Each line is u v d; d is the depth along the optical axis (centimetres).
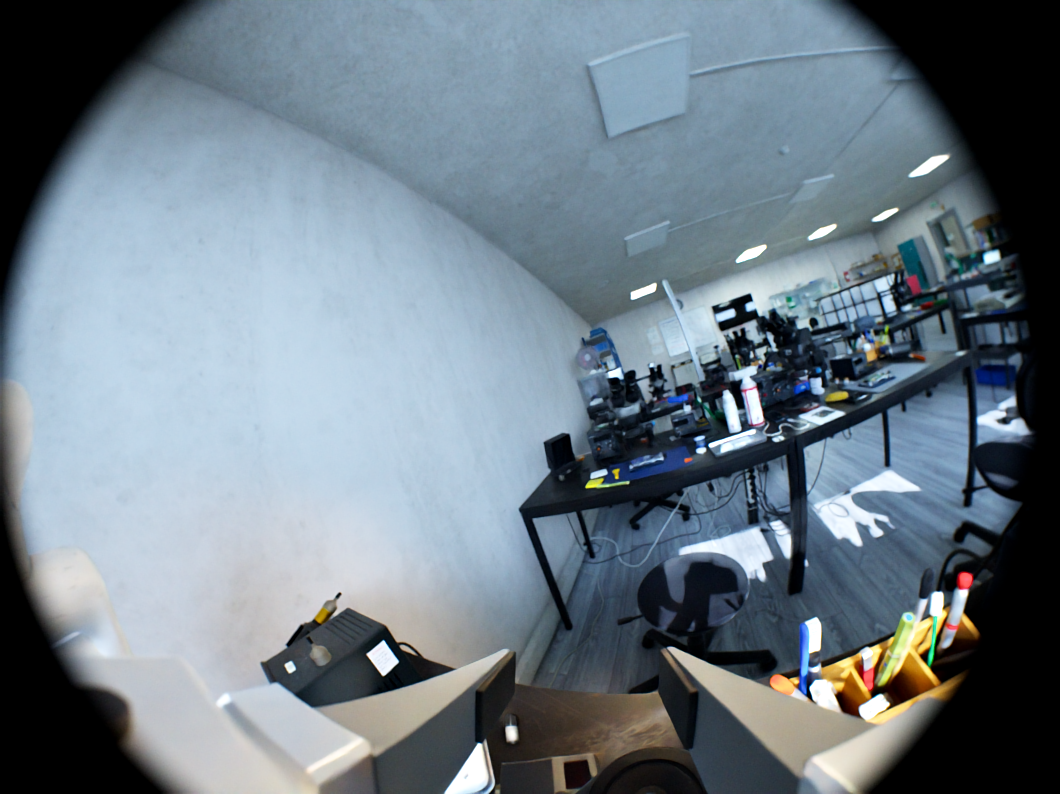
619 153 142.8
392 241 105.5
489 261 203.5
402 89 68.4
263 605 33.3
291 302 59.5
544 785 11.4
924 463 53.8
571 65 72.3
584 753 15.9
